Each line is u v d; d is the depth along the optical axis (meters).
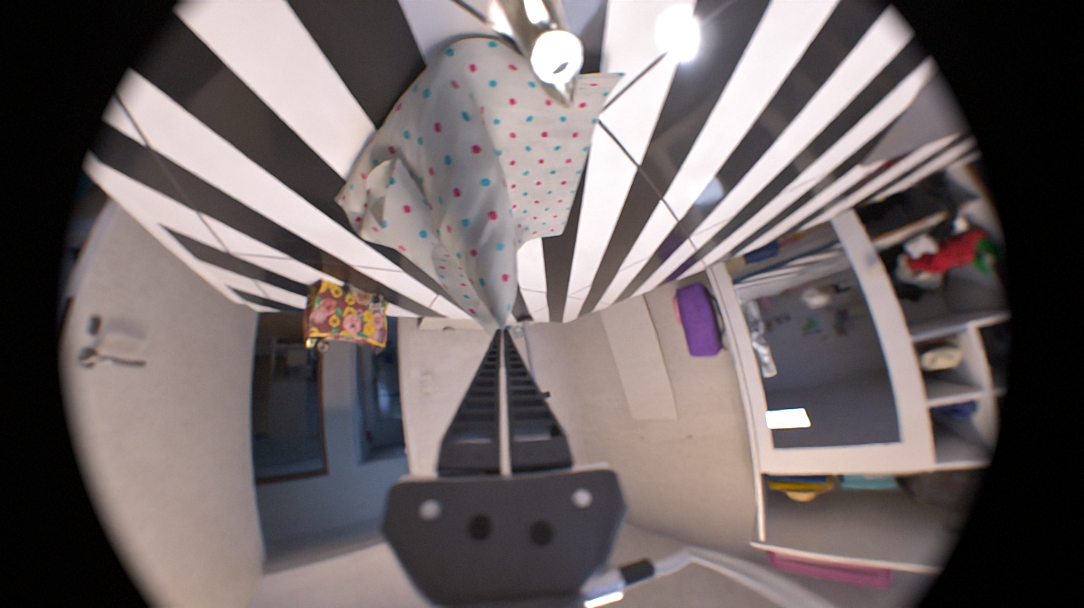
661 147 0.235
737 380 1.118
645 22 0.107
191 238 0.171
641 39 0.120
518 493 0.071
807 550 0.454
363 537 0.934
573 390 2.201
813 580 0.543
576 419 2.113
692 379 1.347
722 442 1.147
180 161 0.096
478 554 0.052
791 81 0.128
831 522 0.495
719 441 1.163
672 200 0.343
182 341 0.386
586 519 0.064
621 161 0.258
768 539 0.592
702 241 0.505
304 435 2.664
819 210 0.366
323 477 1.909
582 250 0.489
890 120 0.123
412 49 0.111
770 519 0.684
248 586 0.398
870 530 0.361
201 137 0.093
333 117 0.138
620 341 1.673
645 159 0.255
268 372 3.877
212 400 0.508
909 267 0.351
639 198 0.334
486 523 0.060
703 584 0.834
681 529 1.250
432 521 0.059
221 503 0.435
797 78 0.123
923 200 0.324
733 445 1.091
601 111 0.189
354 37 0.090
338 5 0.069
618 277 0.688
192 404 0.407
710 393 1.244
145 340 0.256
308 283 0.382
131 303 0.216
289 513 1.547
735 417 1.105
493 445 0.092
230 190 0.150
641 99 0.175
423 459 1.223
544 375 2.027
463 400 0.116
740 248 0.567
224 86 0.074
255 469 3.024
